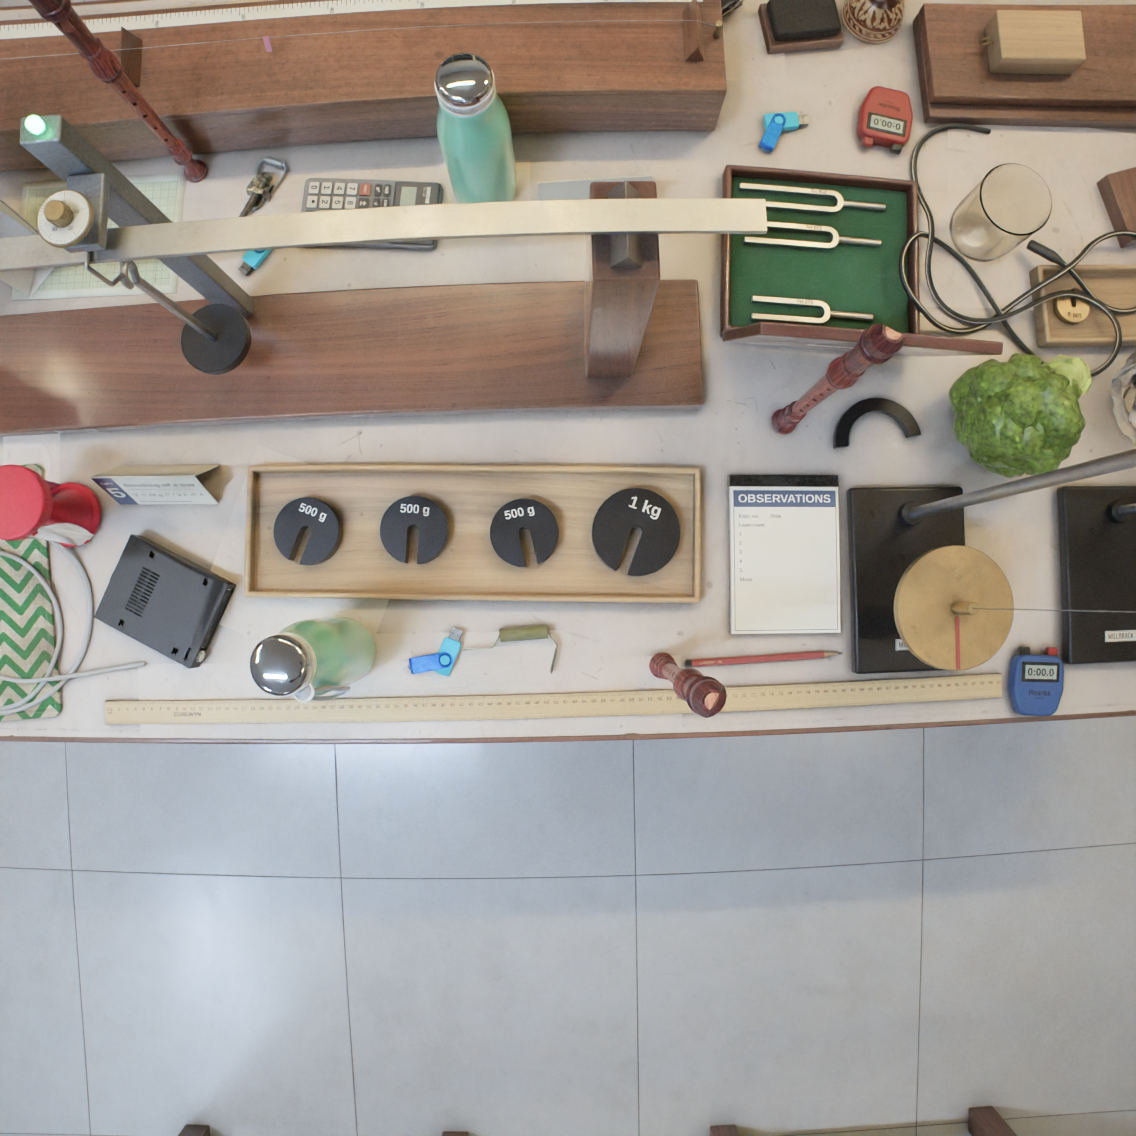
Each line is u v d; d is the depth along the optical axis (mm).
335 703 914
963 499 760
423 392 907
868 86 939
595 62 848
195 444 928
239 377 908
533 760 1714
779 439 928
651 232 598
